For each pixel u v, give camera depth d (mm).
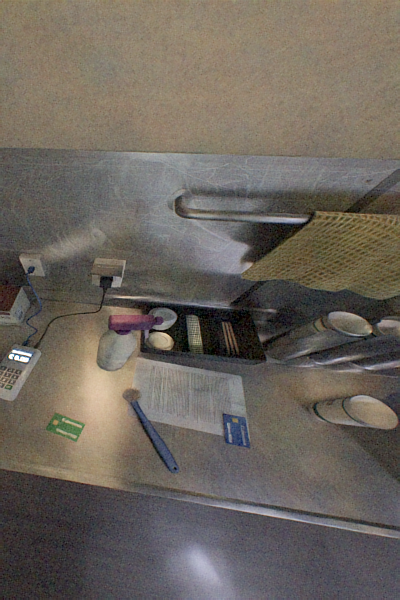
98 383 580
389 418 434
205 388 569
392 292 442
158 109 284
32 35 242
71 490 1093
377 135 279
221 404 543
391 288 432
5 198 436
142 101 279
